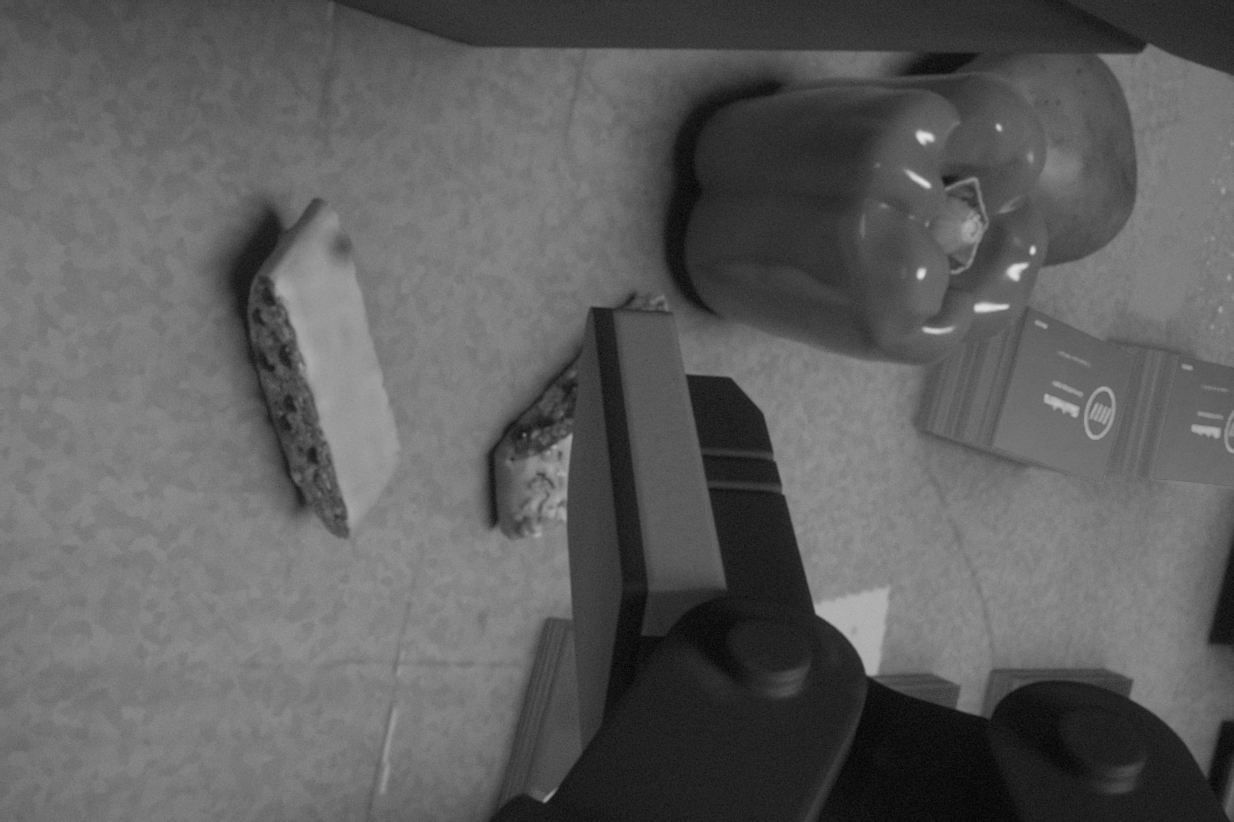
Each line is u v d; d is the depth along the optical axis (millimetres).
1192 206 702
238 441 405
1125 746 83
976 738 92
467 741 476
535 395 468
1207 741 817
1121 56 642
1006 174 451
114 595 390
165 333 385
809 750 82
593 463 114
